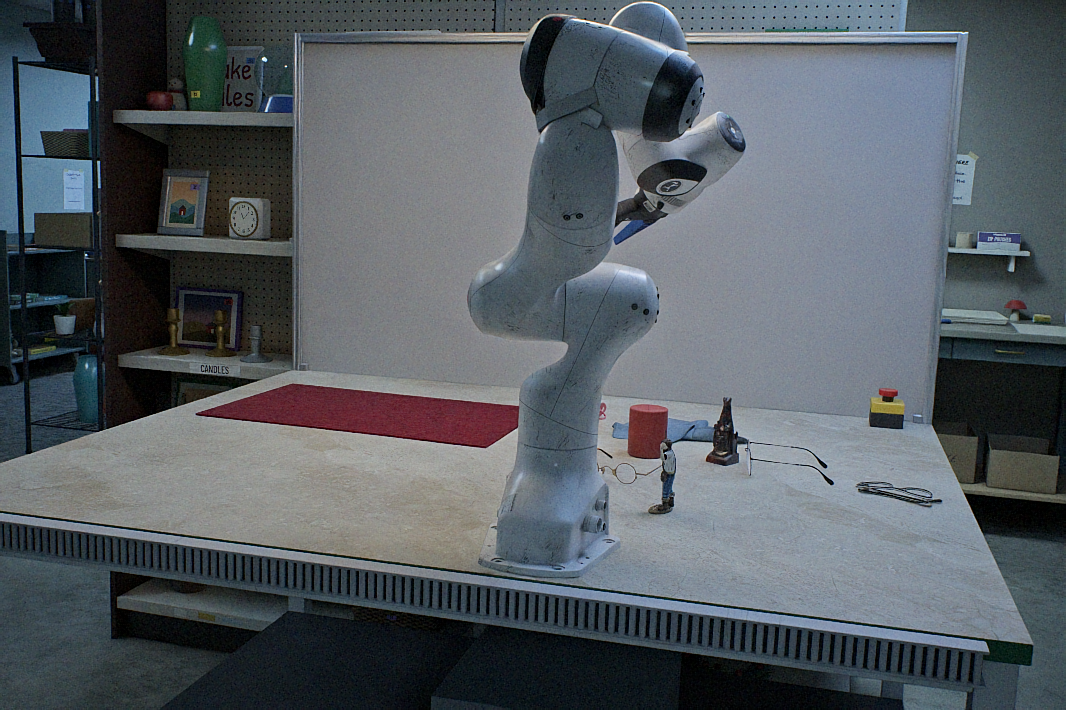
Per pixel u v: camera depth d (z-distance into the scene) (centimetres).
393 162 266.4
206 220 322.9
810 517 166.9
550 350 262.6
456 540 150.0
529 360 264.4
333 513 160.1
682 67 120.7
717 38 240.8
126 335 312.4
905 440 223.4
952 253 484.4
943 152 233.8
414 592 137.1
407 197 266.7
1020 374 483.3
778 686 251.1
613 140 124.7
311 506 163.1
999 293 481.2
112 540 148.2
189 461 186.3
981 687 120.5
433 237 266.4
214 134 318.2
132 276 313.0
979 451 492.5
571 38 123.1
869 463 202.7
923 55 232.2
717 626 127.5
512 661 199.2
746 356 250.7
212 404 233.7
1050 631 350.7
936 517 169.4
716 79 243.9
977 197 478.4
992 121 472.6
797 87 239.7
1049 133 466.9
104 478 174.0
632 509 167.7
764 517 166.0
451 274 266.5
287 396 243.2
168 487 170.3
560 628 132.6
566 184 123.7
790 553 149.7
